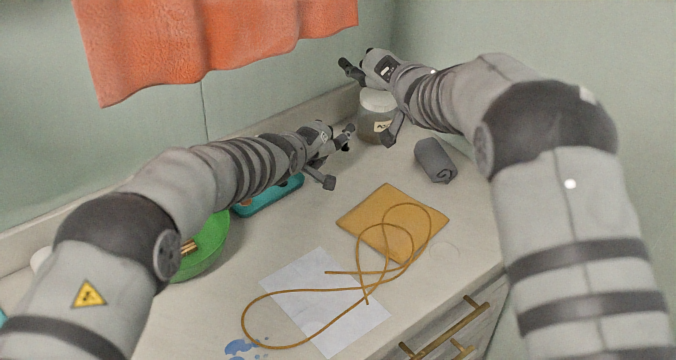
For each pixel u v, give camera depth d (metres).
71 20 0.841
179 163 0.620
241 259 1.043
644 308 0.403
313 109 1.244
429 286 1.023
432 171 1.166
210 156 0.669
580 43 0.962
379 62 0.971
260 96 1.151
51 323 0.451
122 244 0.507
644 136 0.945
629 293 0.403
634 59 0.905
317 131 1.031
